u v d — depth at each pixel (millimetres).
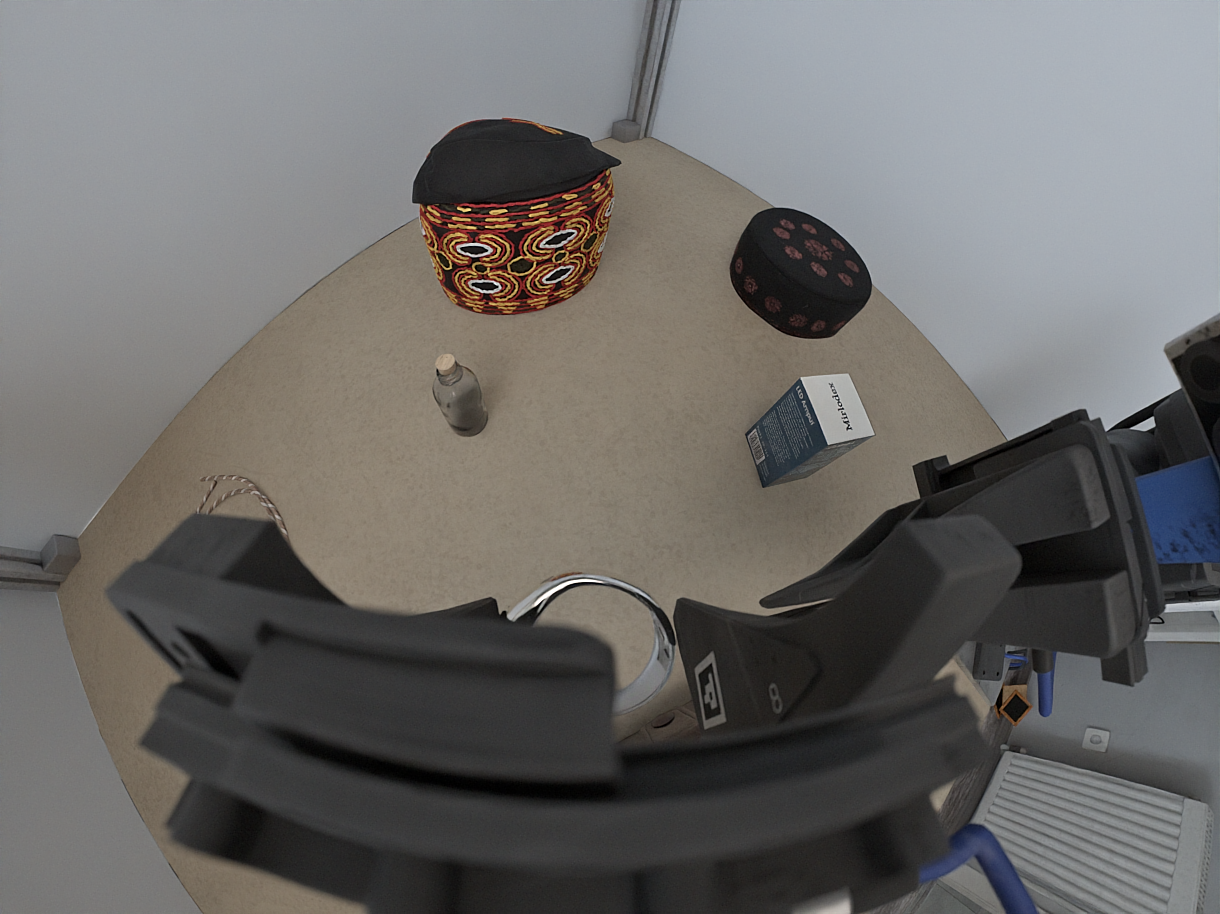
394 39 228
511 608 123
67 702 177
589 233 353
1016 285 326
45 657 179
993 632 73
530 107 431
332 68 213
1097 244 208
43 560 209
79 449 224
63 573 231
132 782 184
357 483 343
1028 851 480
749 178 553
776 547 366
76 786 139
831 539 374
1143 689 509
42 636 186
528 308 416
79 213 129
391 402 373
